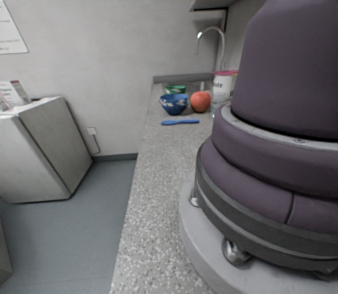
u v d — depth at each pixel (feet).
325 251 0.247
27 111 3.168
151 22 3.597
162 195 0.759
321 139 0.234
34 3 3.281
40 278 2.794
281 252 0.285
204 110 1.821
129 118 4.991
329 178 0.209
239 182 0.296
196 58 4.101
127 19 3.537
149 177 0.881
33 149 3.245
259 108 0.257
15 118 2.898
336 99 0.189
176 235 0.584
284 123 0.234
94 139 5.370
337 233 0.236
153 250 0.542
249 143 0.256
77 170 4.774
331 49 0.171
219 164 0.342
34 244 3.337
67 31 3.591
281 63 0.210
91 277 2.765
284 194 0.254
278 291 0.324
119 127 5.159
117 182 4.913
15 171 3.540
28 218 3.921
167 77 4.301
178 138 1.290
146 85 4.422
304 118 0.215
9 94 3.350
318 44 0.176
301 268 0.297
